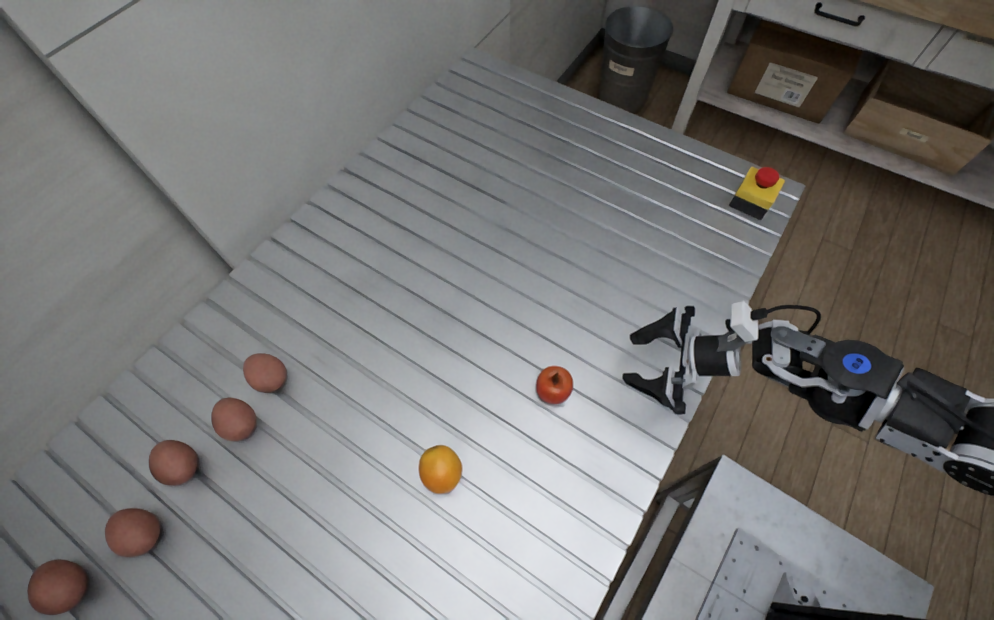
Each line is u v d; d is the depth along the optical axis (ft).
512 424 2.601
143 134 2.384
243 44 2.605
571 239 3.152
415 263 3.105
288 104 3.032
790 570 2.922
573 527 2.365
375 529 2.372
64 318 2.613
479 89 3.824
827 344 1.901
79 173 2.355
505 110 3.712
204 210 2.871
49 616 2.221
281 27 2.749
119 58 2.151
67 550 2.346
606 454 2.523
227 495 2.490
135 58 2.204
